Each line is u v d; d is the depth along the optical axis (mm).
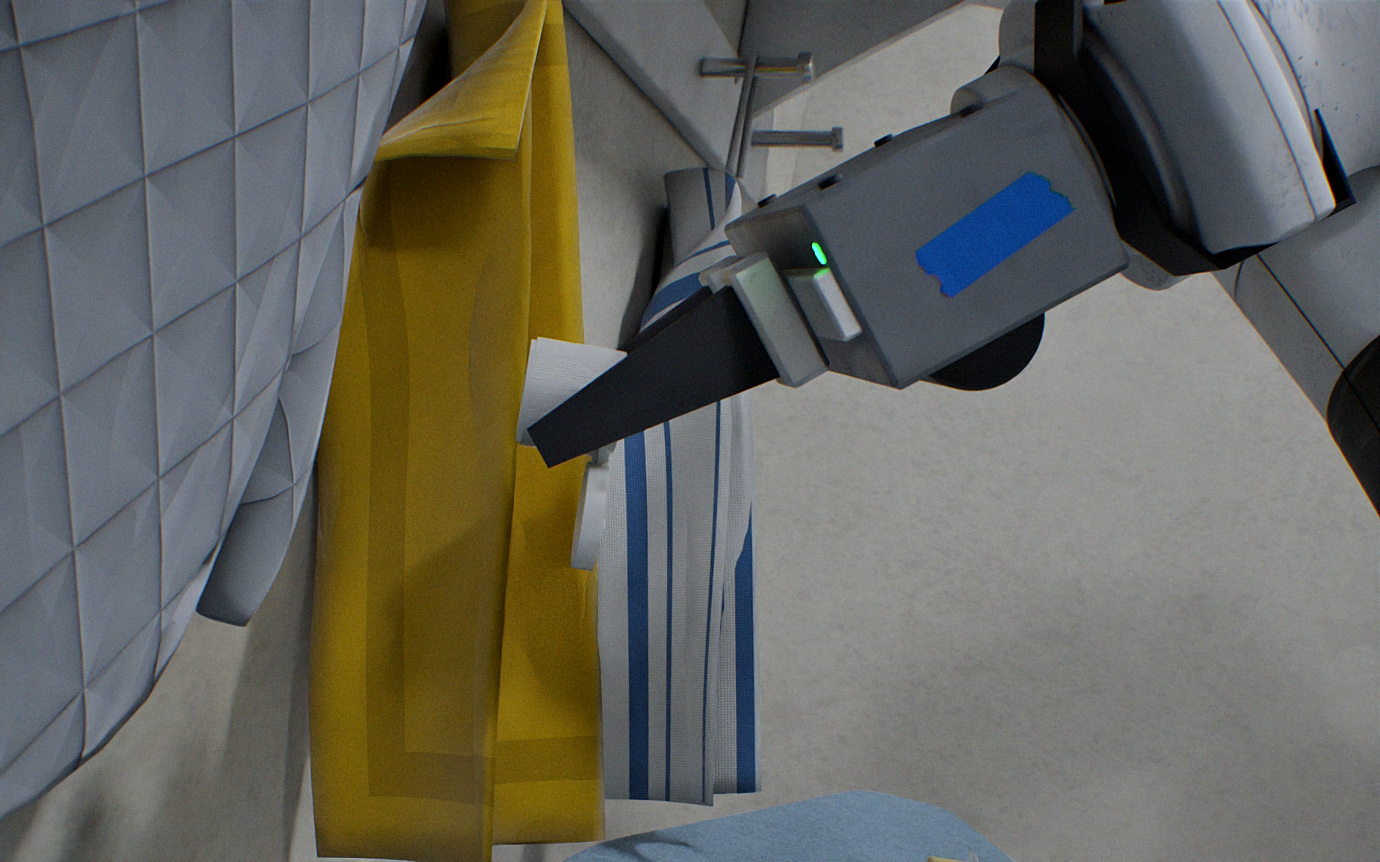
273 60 315
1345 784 1399
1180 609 1411
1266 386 1368
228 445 347
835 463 1458
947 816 1219
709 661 915
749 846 1019
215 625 500
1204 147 343
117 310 288
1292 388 1363
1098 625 1429
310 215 355
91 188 269
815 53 1058
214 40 292
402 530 534
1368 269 433
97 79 262
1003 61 404
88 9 254
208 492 344
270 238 337
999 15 1370
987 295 354
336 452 539
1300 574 1384
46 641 292
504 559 496
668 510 940
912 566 1456
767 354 391
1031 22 393
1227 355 1372
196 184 301
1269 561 1388
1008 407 1419
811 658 1487
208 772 518
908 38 1390
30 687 291
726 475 912
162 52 278
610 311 898
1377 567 1368
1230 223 353
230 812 543
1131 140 378
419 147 472
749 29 1065
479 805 503
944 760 1474
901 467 1446
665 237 972
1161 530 1406
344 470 540
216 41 293
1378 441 441
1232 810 1425
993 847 1146
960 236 350
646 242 943
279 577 541
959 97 405
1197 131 342
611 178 833
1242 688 1409
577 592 543
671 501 938
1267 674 1402
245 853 563
